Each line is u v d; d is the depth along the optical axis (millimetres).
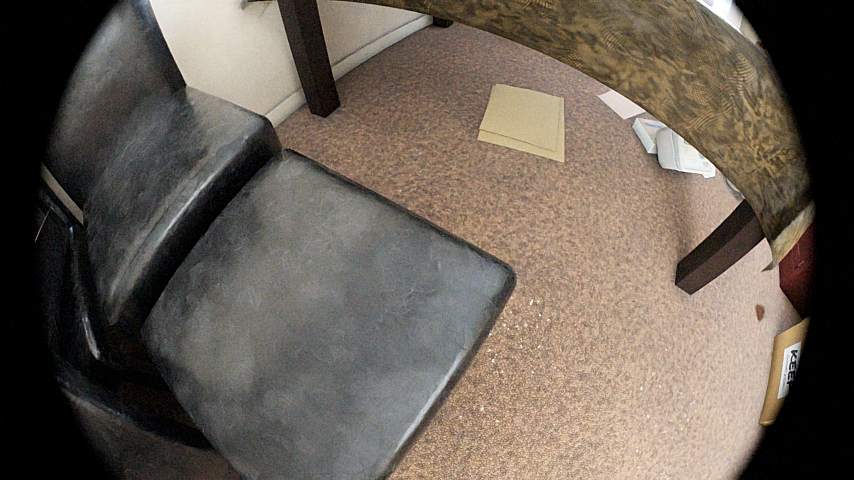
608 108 1142
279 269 341
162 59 442
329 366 292
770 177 306
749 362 577
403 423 270
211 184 391
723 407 532
